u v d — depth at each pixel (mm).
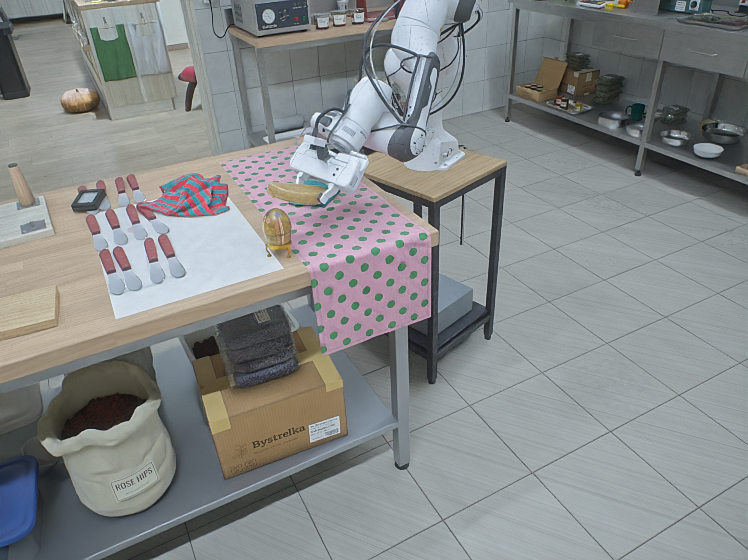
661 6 3381
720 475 1775
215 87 3740
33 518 1345
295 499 1770
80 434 1293
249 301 1211
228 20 3571
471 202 3420
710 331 2345
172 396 1847
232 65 3726
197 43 3557
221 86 3754
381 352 2326
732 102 3570
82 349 1086
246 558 1617
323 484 1811
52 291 1187
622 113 3842
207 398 1520
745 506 1684
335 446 1649
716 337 2312
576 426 1962
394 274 1359
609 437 1917
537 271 2770
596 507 1702
